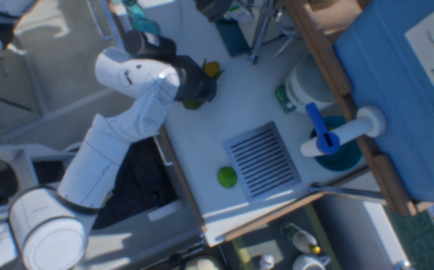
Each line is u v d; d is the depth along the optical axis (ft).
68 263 1.100
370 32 0.891
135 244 4.874
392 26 0.794
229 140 2.170
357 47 0.976
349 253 3.951
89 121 5.181
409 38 0.748
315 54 1.212
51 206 1.135
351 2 1.229
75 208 1.181
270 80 2.249
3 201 1.980
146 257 4.849
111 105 5.229
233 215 2.095
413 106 0.847
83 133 5.148
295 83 1.869
